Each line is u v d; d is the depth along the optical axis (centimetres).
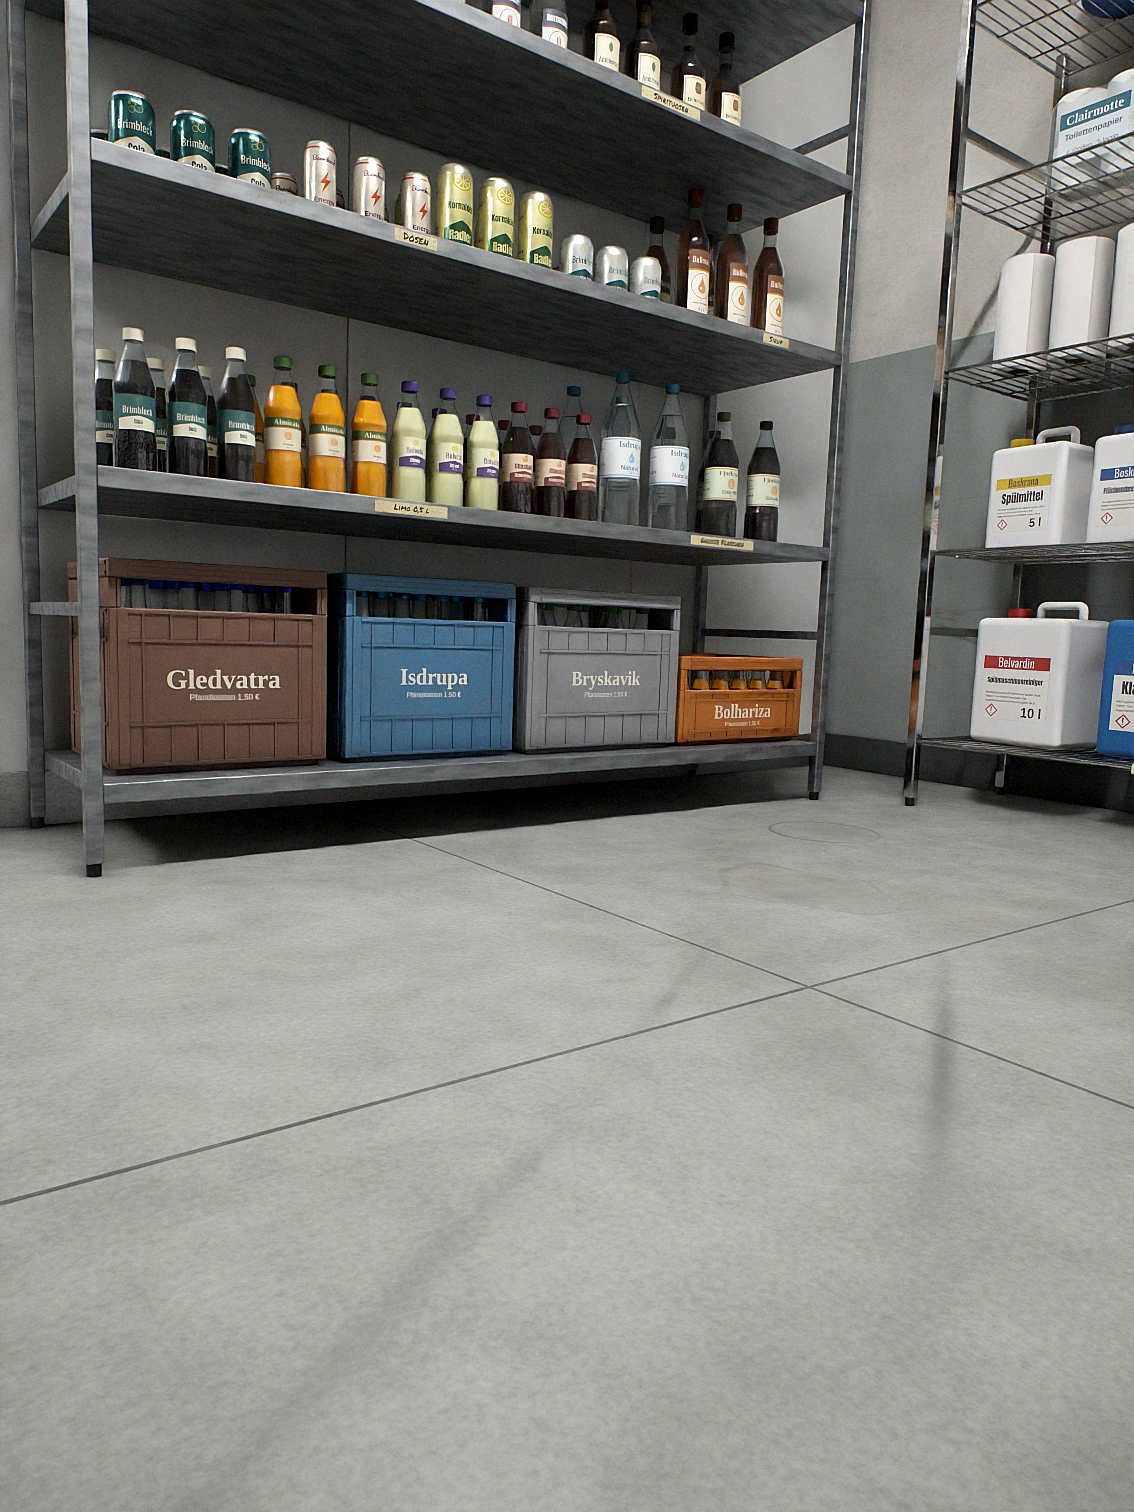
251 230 168.4
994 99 270.0
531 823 210.5
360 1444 50.0
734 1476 48.8
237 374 205.1
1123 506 220.0
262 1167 74.9
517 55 184.2
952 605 286.2
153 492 154.6
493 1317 59.5
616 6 229.5
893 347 297.5
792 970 123.2
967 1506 47.6
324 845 183.2
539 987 114.4
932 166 285.0
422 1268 63.8
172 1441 49.8
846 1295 62.6
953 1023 107.9
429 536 215.1
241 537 209.4
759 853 188.9
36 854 169.0
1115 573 251.1
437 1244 66.3
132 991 109.0
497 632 200.6
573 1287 62.4
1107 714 222.3
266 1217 68.7
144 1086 87.1
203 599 206.3
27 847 173.8
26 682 186.0
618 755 213.6
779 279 239.9
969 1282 64.3
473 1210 70.3
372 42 181.6
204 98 195.6
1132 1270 66.1
